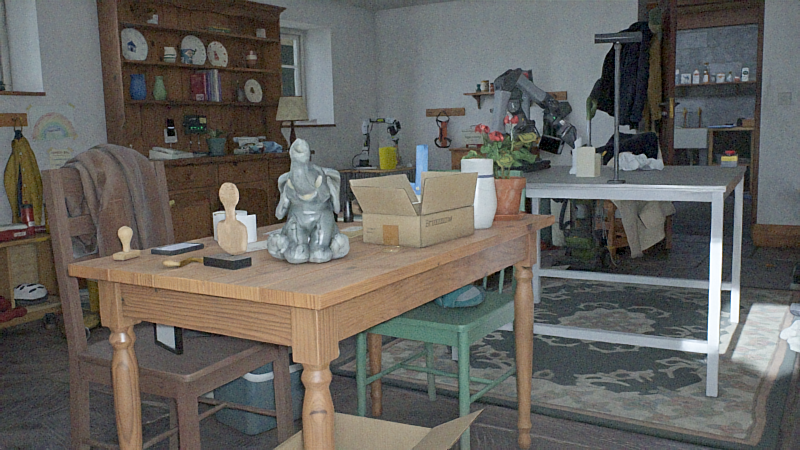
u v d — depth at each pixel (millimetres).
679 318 3794
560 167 3893
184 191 4865
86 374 1968
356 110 7332
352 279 1405
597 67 6419
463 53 7073
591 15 6390
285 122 6909
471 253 1793
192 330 2096
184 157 4912
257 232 2080
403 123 7522
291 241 1594
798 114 5658
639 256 5574
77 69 4681
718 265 2653
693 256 5541
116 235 2020
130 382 1694
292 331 1382
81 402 1994
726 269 5044
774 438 2357
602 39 2746
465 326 2150
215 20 5618
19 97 4364
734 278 3670
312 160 6769
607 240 5170
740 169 3388
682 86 10409
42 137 4497
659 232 5600
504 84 3274
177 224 4828
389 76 7540
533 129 3373
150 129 5144
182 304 1552
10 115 4303
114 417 2708
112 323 1666
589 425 2523
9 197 4282
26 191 4338
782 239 5806
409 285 1652
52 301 4275
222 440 2478
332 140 7016
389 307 1583
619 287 4531
